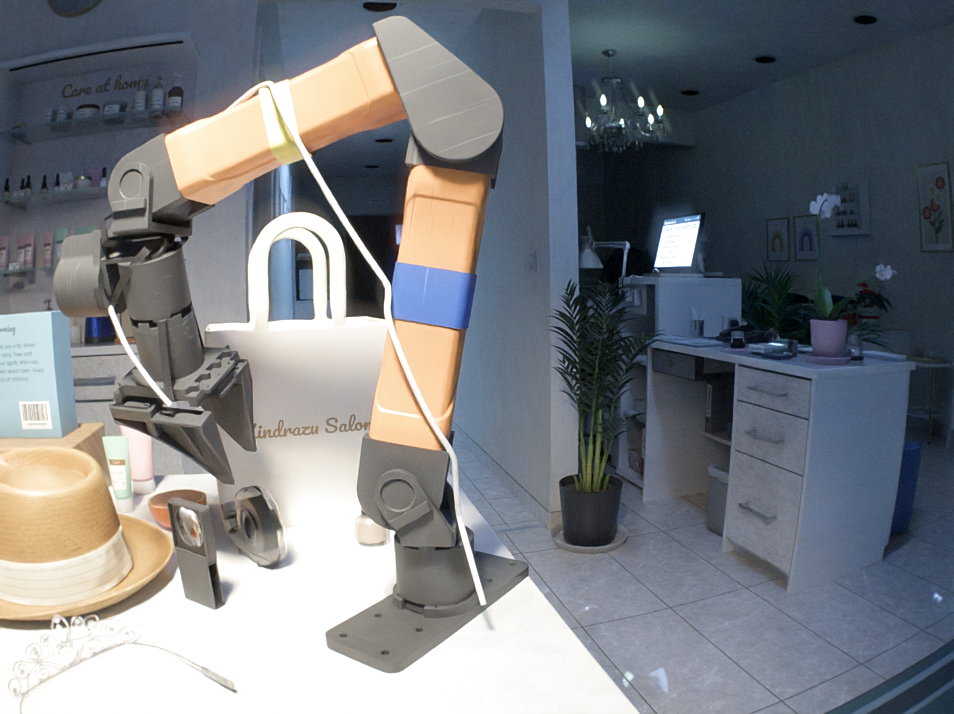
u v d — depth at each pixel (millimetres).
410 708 356
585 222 9022
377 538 619
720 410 2856
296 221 643
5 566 408
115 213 422
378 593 521
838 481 1833
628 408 3253
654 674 1491
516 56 2715
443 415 449
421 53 403
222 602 477
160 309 454
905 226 3886
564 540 2462
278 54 3386
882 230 4132
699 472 2943
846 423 1814
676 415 2872
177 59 2005
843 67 4227
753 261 5839
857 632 1518
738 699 1321
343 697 364
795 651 1493
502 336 3165
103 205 2012
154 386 463
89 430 719
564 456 2582
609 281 8294
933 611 1516
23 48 1823
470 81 405
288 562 577
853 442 1833
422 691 376
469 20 3386
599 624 1790
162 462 1874
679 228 3070
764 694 1321
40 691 305
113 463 670
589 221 9036
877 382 1838
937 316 3654
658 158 7455
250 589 513
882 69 3806
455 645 437
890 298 4118
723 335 2652
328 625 460
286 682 376
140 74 1983
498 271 3182
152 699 331
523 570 545
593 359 2192
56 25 1852
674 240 3097
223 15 2048
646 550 2327
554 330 2323
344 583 538
